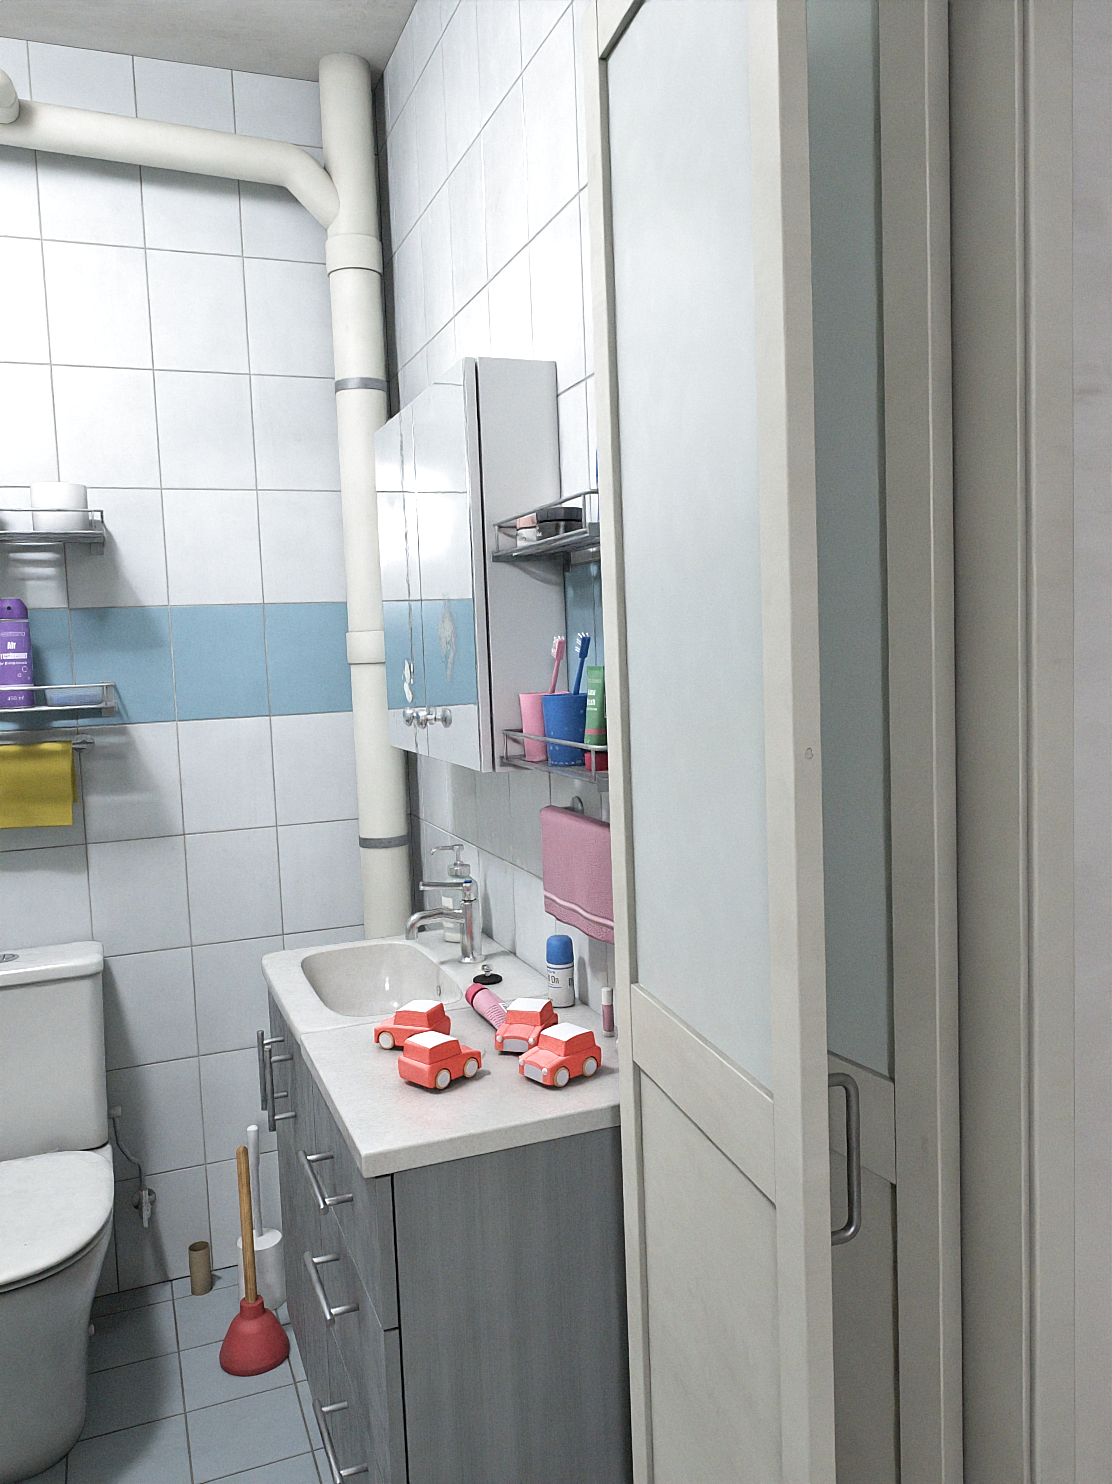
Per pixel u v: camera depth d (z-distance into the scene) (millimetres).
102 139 2234
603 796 1609
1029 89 722
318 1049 1564
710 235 874
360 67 2395
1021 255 733
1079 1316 815
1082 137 751
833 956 927
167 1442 2011
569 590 1676
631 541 1087
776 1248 865
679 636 984
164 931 2484
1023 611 752
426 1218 1268
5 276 2294
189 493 2448
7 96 2087
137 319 2389
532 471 1662
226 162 2325
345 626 2589
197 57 2373
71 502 2230
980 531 778
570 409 1628
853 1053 913
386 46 2359
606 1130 1345
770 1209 871
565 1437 1350
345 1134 1323
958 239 780
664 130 949
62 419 2348
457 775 2286
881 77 800
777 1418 881
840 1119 921
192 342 2432
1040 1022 770
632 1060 1152
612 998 1566
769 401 777
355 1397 1474
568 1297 1340
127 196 2367
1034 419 737
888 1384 903
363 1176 1237
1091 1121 808
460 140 2006
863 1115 896
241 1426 2045
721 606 895
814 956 788
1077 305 758
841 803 905
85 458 2369
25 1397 1897
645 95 985
